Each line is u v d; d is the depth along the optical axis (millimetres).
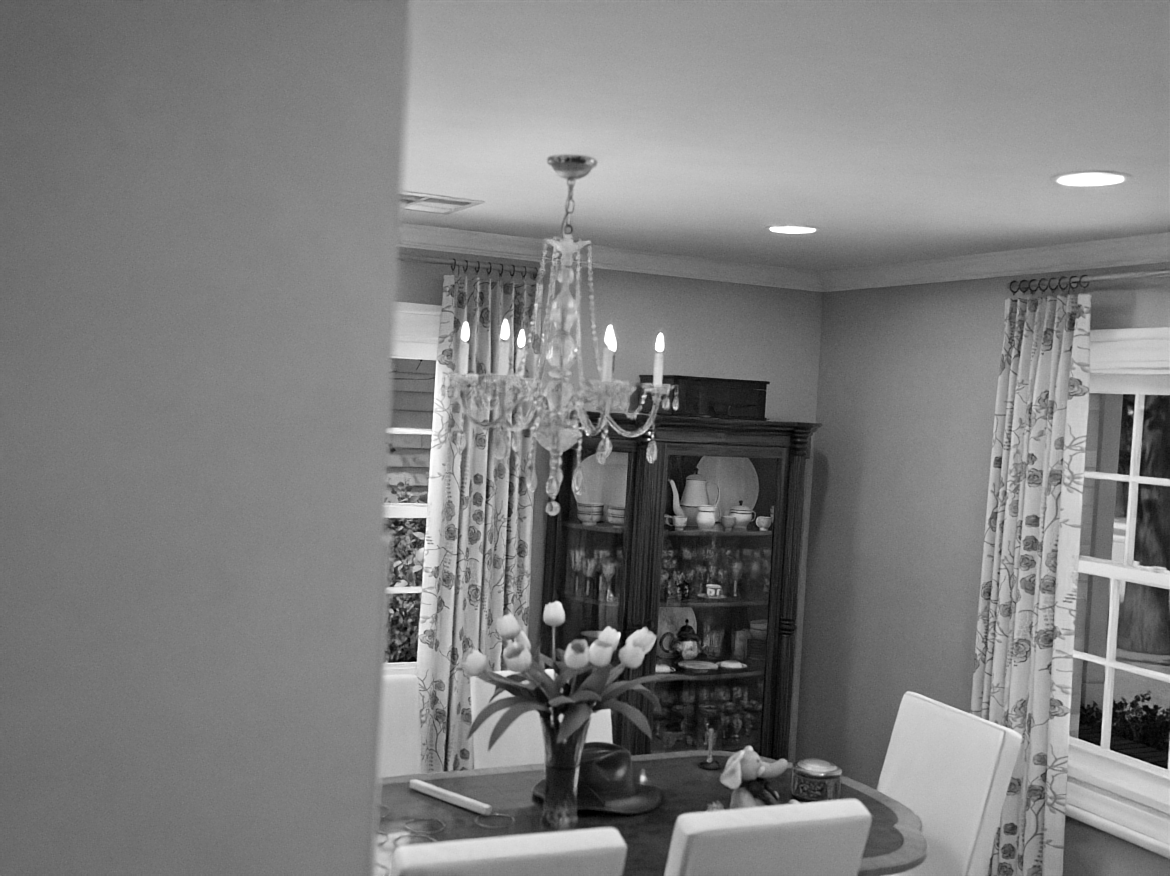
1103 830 4047
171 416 1158
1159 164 2883
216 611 1186
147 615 1159
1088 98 2333
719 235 4464
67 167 1109
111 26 1119
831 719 5382
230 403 1181
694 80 2347
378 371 1242
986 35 1983
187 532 1170
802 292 5490
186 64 1148
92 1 1111
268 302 1191
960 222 3876
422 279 4725
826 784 3458
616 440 4726
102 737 1148
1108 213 3576
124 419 1141
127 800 1160
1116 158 2841
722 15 1949
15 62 1087
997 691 4324
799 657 5588
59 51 1102
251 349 1187
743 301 5359
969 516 4679
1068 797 4189
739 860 2653
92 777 1146
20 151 1093
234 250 1175
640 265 5108
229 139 1168
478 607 4724
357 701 1251
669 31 2048
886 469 5114
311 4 1195
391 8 1229
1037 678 4156
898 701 4999
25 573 1112
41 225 1103
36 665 1120
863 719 5190
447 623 4684
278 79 1185
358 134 1221
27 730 1120
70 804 1139
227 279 1174
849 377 5353
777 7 1897
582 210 4049
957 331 4773
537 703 3066
